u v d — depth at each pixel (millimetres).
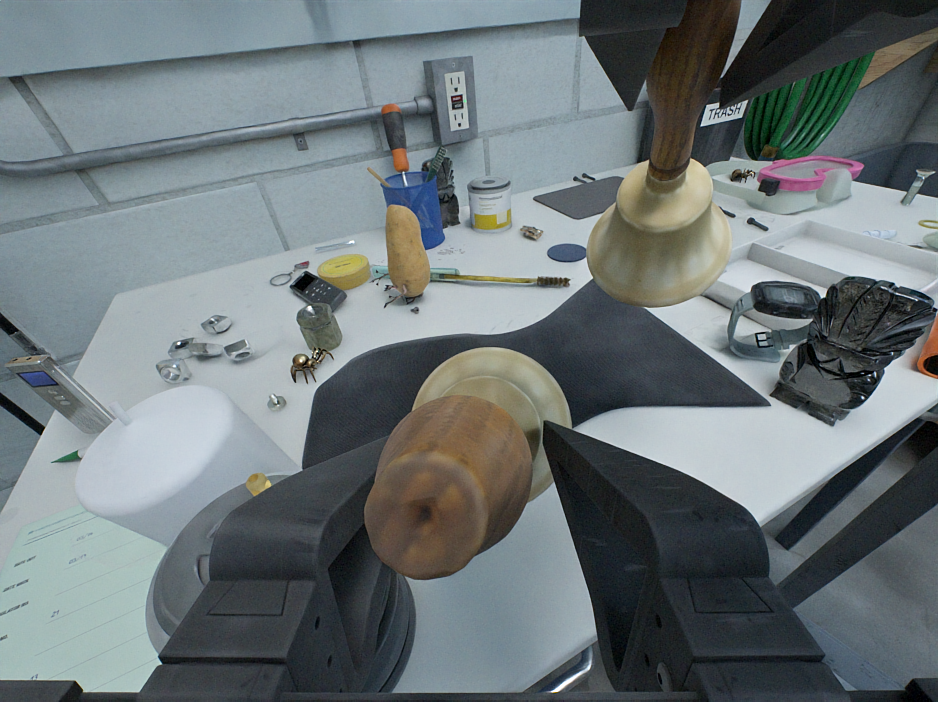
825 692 51
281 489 81
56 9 418
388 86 607
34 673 220
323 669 69
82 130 488
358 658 89
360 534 107
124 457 164
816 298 322
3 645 233
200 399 188
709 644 56
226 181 584
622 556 101
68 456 337
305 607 62
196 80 508
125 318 533
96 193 527
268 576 67
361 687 89
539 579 237
